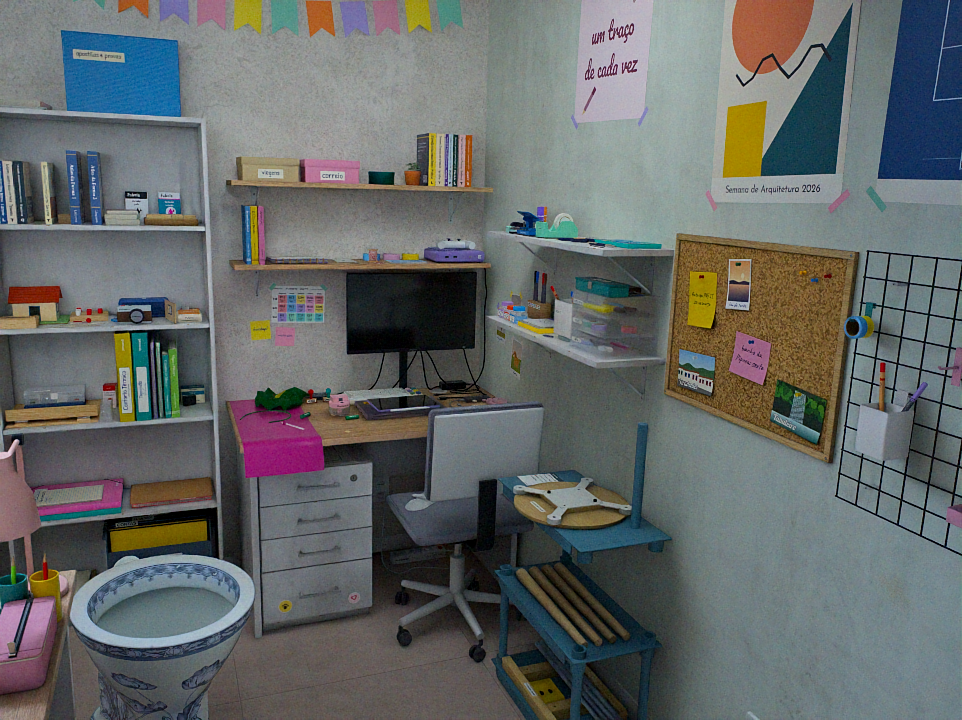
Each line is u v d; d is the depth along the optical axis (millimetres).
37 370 2900
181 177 2943
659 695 2334
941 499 1442
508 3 3076
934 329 1438
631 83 2309
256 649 2792
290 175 2931
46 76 2742
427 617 3032
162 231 2957
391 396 3232
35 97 2743
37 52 2719
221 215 3039
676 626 2236
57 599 1541
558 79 2727
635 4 2271
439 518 2806
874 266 1553
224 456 3231
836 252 1623
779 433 1807
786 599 1824
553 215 2812
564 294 2764
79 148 2805
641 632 2254
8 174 2556
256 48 2964
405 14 3134
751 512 1921
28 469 2957
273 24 2960
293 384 3273
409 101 3209
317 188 3148
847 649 1664
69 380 2946
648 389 2308
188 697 1989
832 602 1696
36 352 2887
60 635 1507
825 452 1677
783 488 1816
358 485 2878
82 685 2567
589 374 2628
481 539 2659
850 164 1594
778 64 1764
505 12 3106
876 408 1501
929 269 1442
